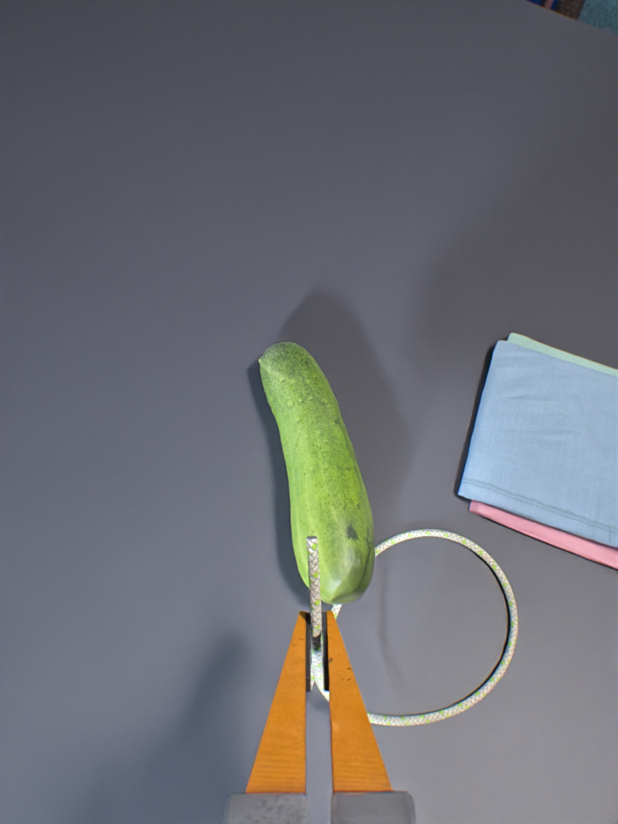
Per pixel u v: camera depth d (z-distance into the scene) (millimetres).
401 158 527
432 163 526
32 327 418
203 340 421
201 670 318
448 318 443
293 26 618
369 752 181
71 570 339
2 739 297
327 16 631
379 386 411
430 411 403
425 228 486
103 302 432
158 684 314
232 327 428
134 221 472
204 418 391
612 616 344
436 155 531
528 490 366
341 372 414
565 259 479
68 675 313
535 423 388
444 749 306
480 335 437
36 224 465
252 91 561
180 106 544
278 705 198
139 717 306
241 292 443
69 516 354
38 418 384
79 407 390
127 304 432
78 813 284
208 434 386
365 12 640
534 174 527
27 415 385
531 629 338
